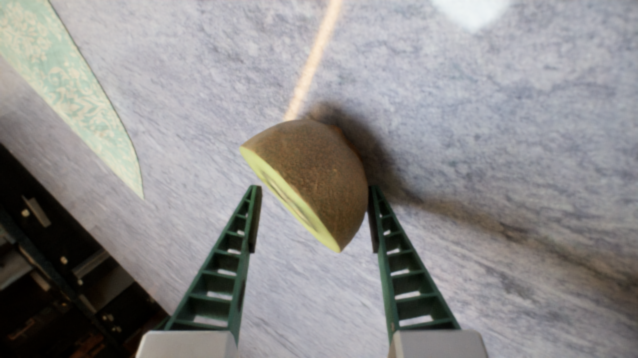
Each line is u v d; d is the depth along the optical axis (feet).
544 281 0.491
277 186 0.519
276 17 0.511
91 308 9.608
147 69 0.820
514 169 0.426
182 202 1.185
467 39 0.376
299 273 0.951
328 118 0.563
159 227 1.536
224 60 0.636
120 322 12.302
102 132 1.139
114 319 11.551
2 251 7.772
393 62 0.441
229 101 0.697
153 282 2.434
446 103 0.430
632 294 0.425
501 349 0.628
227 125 0.751
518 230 0.470
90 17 0.843
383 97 0.479
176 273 1.847
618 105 0.330
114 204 1.805
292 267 0.956
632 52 0.303
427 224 0.564
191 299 0.425
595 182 0.379
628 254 0.401
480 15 0.356
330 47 0.485
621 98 0.326
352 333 0.965
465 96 0.411
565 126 0.366
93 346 13.046
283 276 1.027
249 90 0.641
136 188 1.396
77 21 0.896
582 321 0.491
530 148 0.400
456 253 0.562
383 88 0.471
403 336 0.383
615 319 0.458
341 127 0.557
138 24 0.737
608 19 0.301
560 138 0.376
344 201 0.482
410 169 0.521
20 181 4.551
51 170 2.351
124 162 1.301
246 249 0.479
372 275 0.743
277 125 0.509
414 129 0.478
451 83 0.412
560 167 0.392
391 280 0.442
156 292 2.603
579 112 0.352
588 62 0.325
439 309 0.428
